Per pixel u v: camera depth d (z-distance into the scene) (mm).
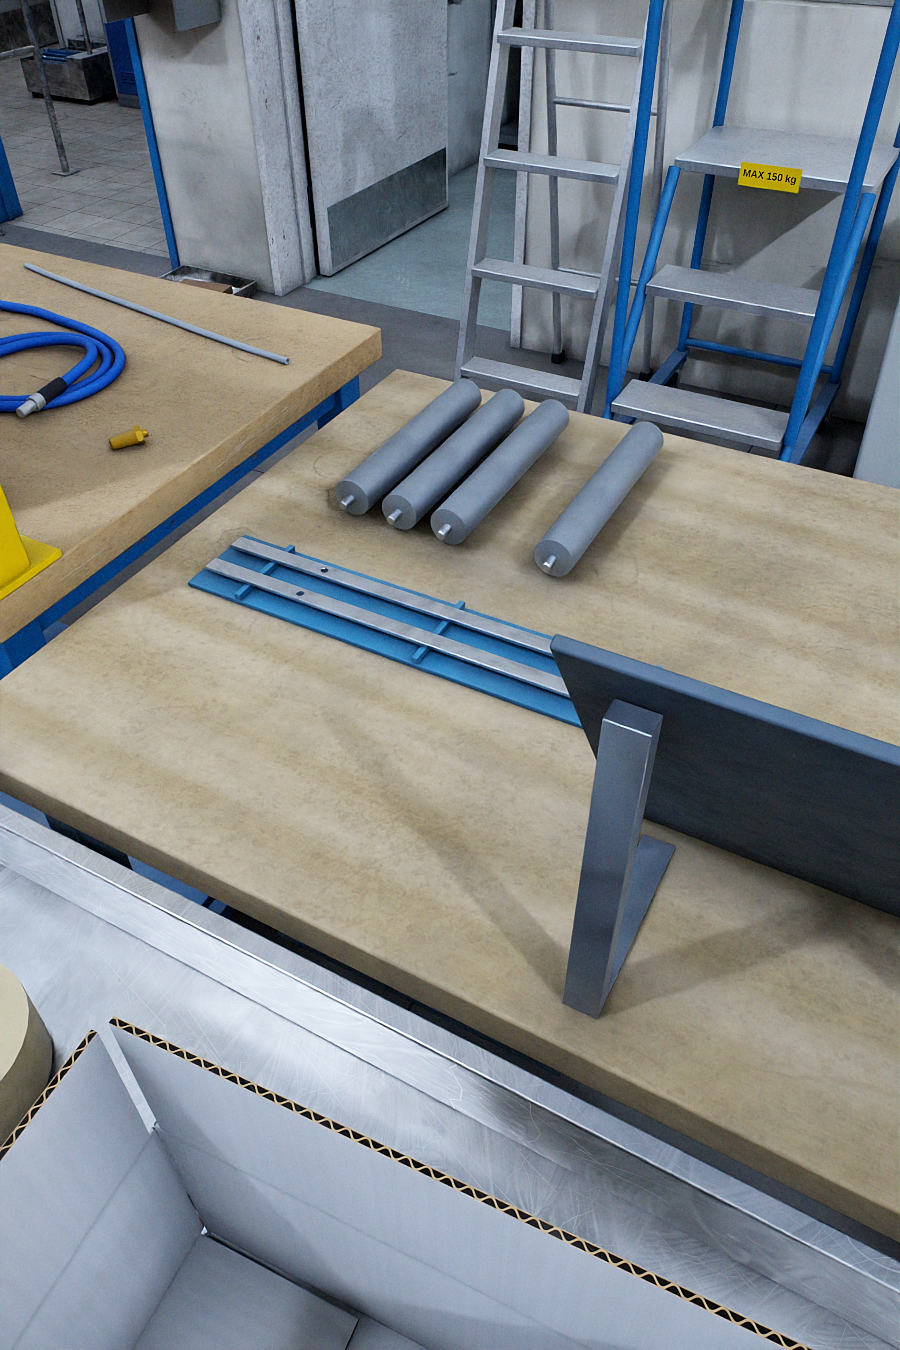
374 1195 362
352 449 1126
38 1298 383
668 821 691
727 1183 483
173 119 3390
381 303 3558
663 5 1915
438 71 3914
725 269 2806
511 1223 320
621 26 2561
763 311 2287
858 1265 456
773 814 538
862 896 643
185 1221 494
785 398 2949
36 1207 363
